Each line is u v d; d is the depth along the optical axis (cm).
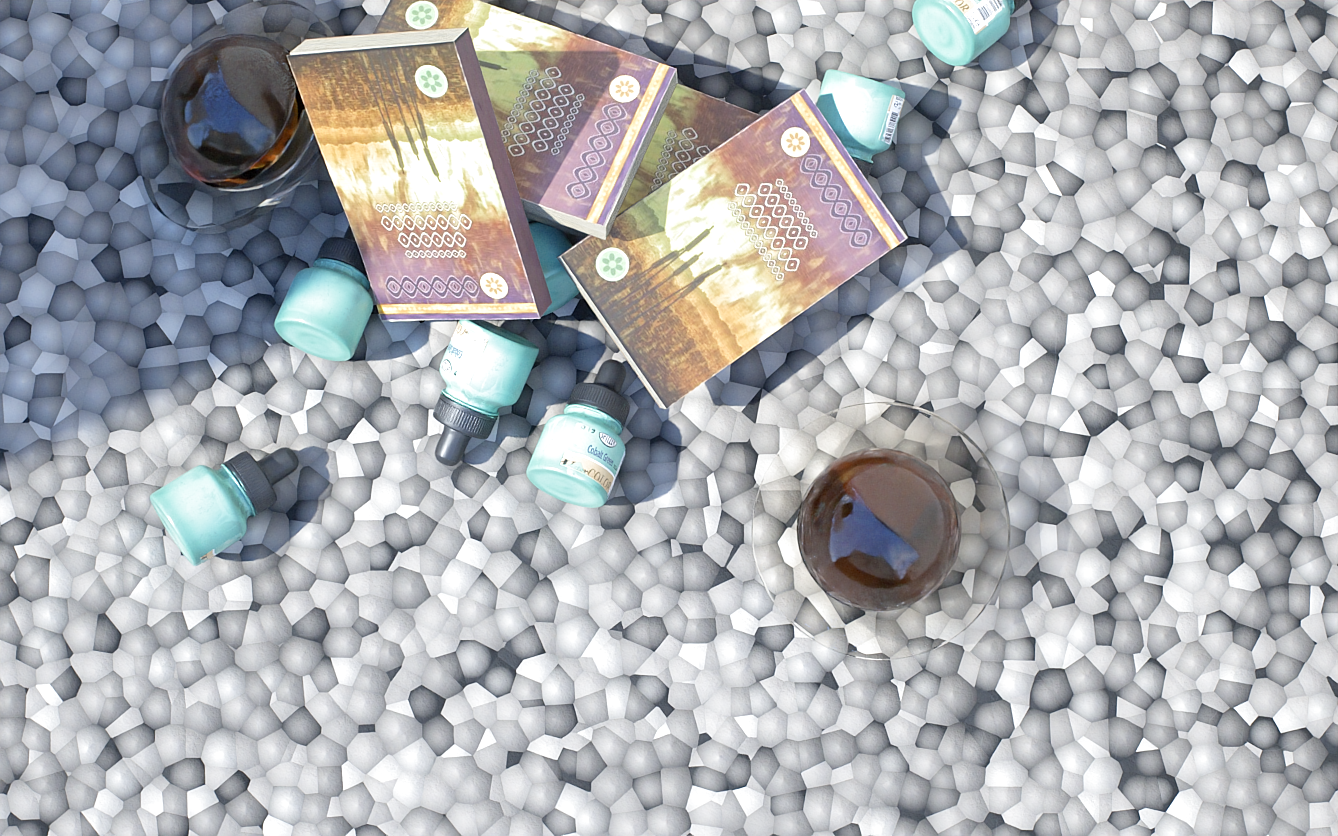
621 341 112.7
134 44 120.8
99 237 119.4
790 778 116.5
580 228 111.2
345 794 115.9
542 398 118.7
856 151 116.8
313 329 113.7
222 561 117.3
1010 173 120.8
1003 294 120.0
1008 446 118.9
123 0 121.1
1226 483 118.9
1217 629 117.9
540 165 111.0
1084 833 116.4
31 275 119.0
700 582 117.7
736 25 121.6
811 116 114.4
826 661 117.3
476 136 106.2
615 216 111.4
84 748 115.9
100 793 115.6
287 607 117.1
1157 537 118.5
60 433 118.0
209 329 118.9
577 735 116.5
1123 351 119.7
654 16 121.6
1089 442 119.0
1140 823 116.5
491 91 112.4
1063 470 118.8
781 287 114.4
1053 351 119.6
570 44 113.1
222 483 113.4
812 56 121.4
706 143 117.1
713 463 118.5
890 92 115.8
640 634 117.3
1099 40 121.9
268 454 118.1
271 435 118.2
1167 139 121.3
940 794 116.5
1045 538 118.3
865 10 121.8
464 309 114.0
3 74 120.4
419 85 105.5
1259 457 119.1
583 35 121.3
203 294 119.1
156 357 118.6
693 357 113.4
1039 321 119.8
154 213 119.6
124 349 118.6
